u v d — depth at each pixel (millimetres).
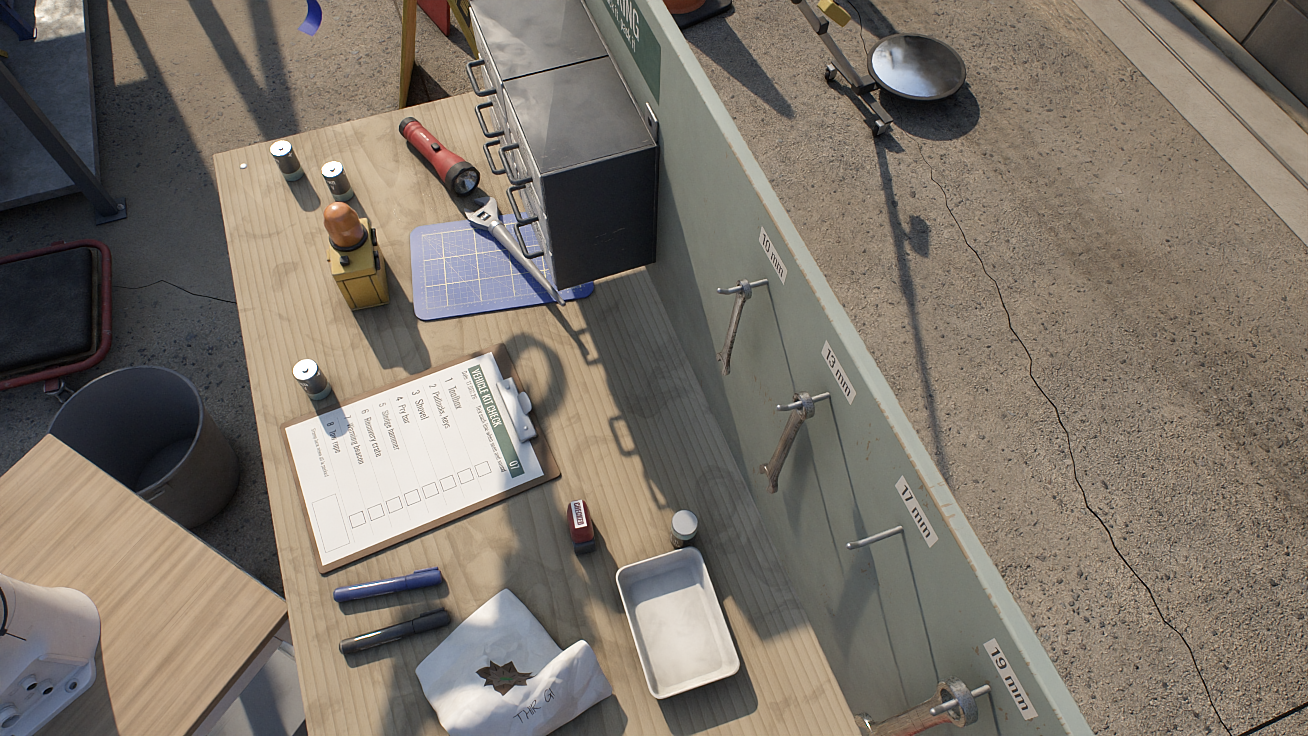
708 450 1139
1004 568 1883
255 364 1190
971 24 2811
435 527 1074
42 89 2422
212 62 2643
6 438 1989
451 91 2601
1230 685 1767
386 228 1317
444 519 1078
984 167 2489
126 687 1028
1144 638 1812
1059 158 2513
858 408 626
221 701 1044
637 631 1009
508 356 1201
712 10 2785
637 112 936
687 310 1018
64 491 1152
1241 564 1899
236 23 2736
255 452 1985
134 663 1042
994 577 531
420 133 1367
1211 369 2155
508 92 948
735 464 1129
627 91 953
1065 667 1779
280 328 1221
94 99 2443
